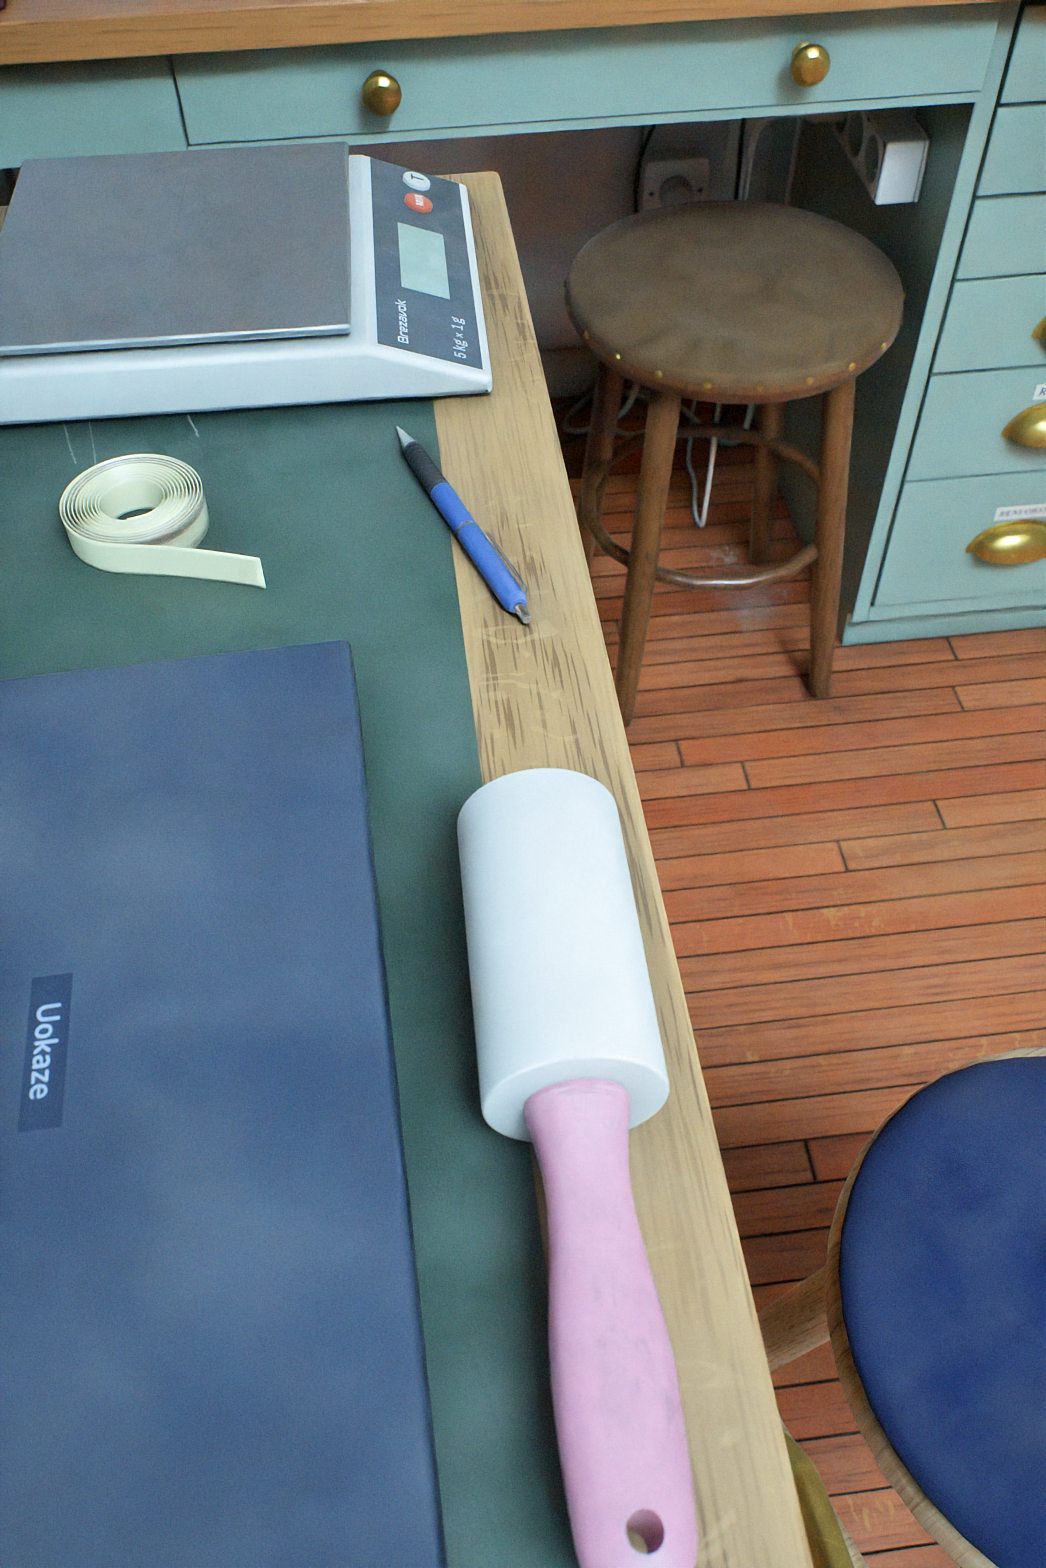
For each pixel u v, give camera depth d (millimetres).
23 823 436
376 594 538
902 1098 1206
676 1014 414
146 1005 392
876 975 1289
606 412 1420
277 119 1011
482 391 618
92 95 985
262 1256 344
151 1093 374
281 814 437
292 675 478
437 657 515
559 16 954
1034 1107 665
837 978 1287
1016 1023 1253
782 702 1521
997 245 1171
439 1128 390
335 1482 310
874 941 1313
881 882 1359
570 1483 302
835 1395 1046
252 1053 381
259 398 609
